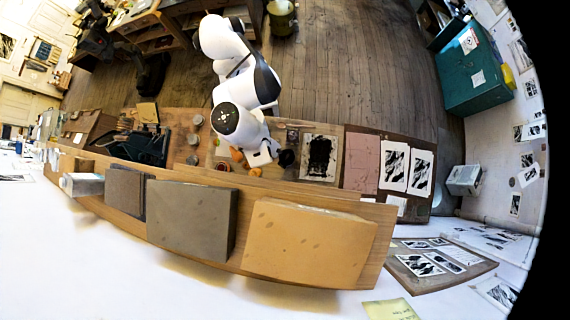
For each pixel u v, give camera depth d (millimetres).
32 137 2022
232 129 356
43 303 111
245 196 445
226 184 457
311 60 1893
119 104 2559
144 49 2298
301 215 304
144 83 2086
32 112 2466
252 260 318
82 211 558
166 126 1394
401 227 993
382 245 355
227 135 366
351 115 1765
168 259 448
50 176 737
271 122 1103
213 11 1622
